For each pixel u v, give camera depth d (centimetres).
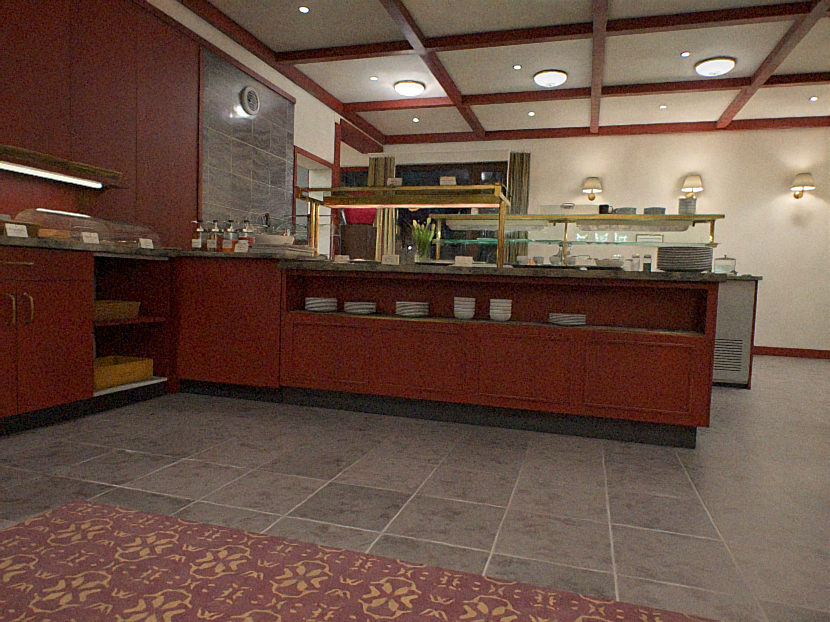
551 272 275.5
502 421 295.2
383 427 288.0
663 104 637.1
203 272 341.0
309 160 625.8
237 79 485.3
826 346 672.5
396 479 213.2
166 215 412.2
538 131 752.7
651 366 268.6
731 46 480.8
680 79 560.0
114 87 361.9
